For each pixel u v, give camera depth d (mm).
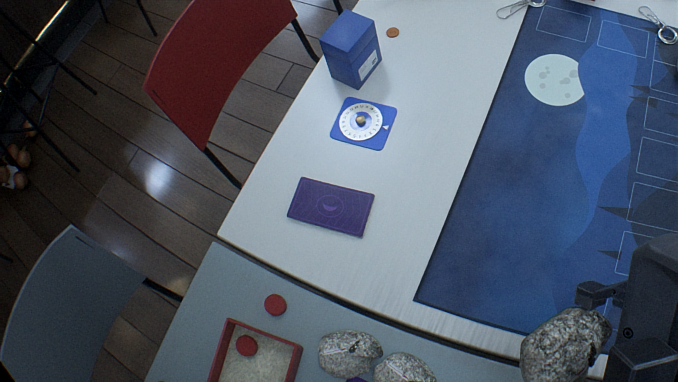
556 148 755
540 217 682
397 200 701
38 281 503
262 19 1051
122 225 1331
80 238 589
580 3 956
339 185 714
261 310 580
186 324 549
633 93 819
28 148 1478
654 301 257
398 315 589
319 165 735
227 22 968
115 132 1580
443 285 617
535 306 596
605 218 677
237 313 572
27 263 1156
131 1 2040
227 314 569
